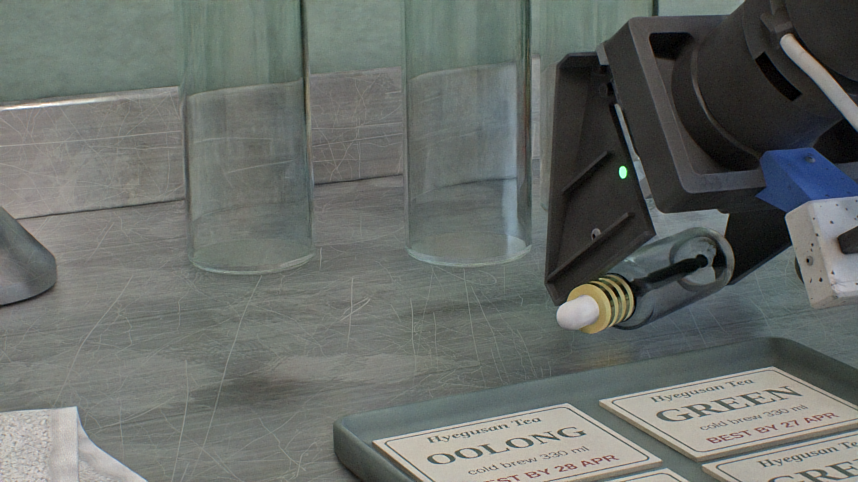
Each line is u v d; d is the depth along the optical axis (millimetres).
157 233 873
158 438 603
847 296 612
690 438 579
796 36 606
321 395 642
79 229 883
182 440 601
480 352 686
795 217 623
